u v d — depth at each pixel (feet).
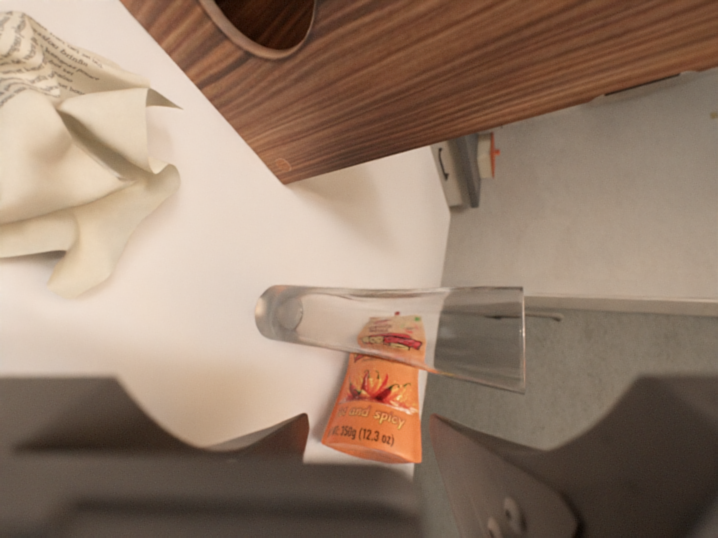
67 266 0.468
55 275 0.444
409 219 2.011
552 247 3.323
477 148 3.731
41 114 0.352
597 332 2.995
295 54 0.554
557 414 2.816
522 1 0.403
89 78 0.457
